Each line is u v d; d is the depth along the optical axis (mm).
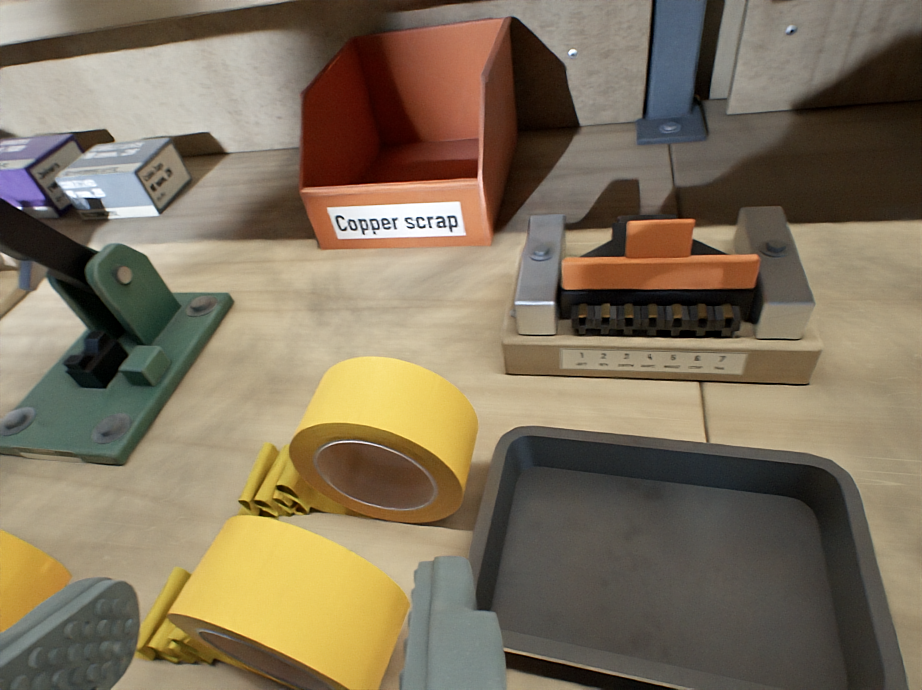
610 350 319
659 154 506
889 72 480
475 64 529
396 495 290
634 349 315
